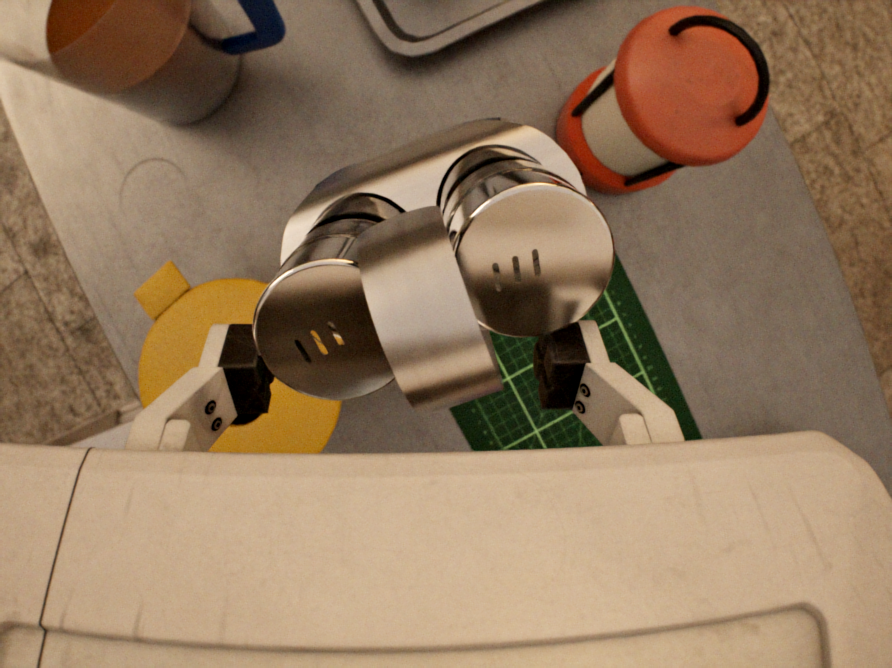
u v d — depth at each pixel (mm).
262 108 465
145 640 86
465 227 132
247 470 110
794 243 485
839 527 102
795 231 485
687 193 479
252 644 86
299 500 106
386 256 118
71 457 109
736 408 497
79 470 106
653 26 301
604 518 105
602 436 150
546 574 97
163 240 471
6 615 83
